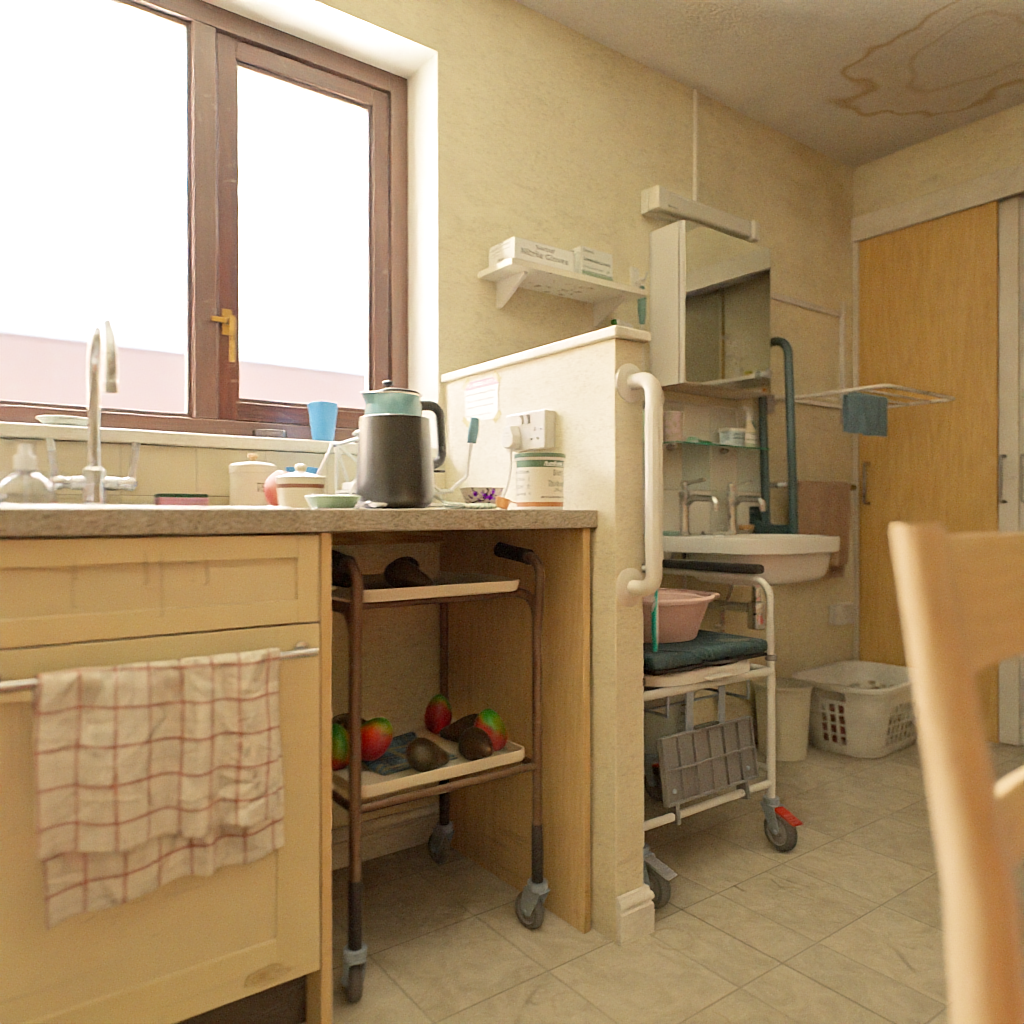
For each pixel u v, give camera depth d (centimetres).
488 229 216.9
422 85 213.4
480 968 146.8
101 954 106.6
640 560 159.5
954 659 50.6
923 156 306.9
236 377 192.1
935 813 51.4
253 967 118.3
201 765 107.2
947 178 299.6
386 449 142.4
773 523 296.7
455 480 203.7
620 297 231.1
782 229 300.2
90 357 148.2
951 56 250.3
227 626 115.9
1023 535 71.0
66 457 154.4
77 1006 104.5
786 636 301.7
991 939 48.8
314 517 122.5
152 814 105.5
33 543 101.1
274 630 120.2
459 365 211.1
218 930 115.9
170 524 109.7
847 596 327.9
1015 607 67.9
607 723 157.1
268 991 126.0
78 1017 104.2
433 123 208.6
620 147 247.8
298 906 122.5
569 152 234.9
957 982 50.4
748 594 287.4
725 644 189.3
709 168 274.1
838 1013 133.5
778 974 144.8
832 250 321.1
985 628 62.9
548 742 168.1
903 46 244.8
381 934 158.7
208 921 115.1
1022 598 69.0
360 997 135.1
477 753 152.5
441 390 207.7
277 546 120.5
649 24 233.4
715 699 274.8
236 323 192.1
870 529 325.3
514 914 166.5
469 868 188.2
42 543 101.7
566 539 163.1
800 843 202.2
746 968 146.7
